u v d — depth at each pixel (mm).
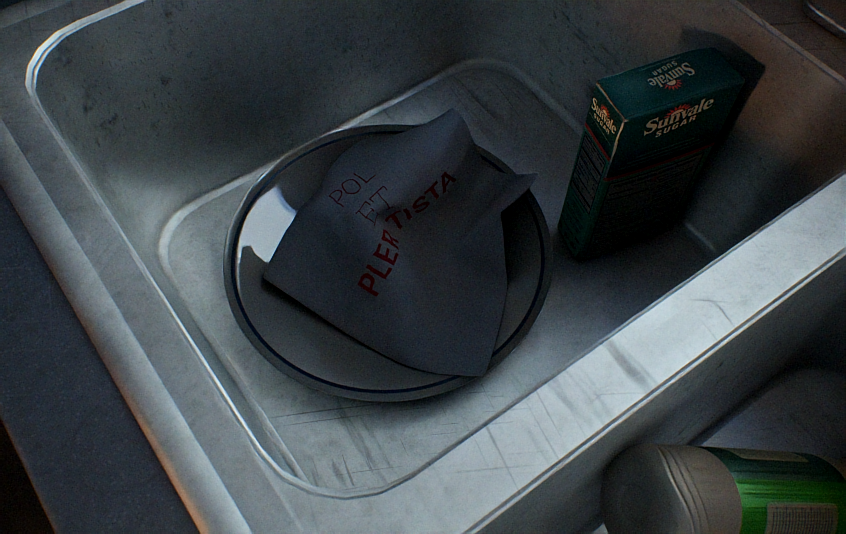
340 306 604
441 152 605
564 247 657
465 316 609
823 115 508
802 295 434
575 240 636
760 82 537
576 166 588
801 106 520
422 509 350
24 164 447
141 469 361
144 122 590
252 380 592
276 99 653
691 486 391
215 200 678
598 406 376
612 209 590
